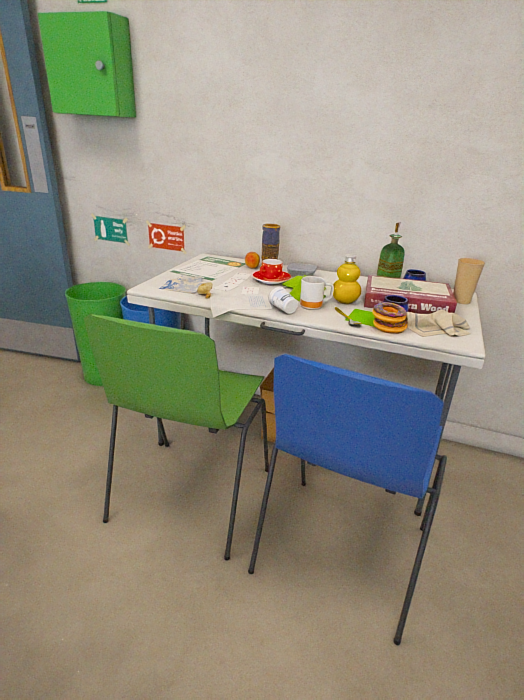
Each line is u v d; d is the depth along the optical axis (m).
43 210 2.309
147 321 2.145
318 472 1.926
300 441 1.225
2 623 1.314
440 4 1.530
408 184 1.783
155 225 2.257
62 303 2.531
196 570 1.486
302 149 1.868
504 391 1.985
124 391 1.397
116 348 1.295
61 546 1.549
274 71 1.787
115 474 1.867
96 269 2.504
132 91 2.005
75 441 2.044
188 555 1.536
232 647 1.277
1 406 2.264
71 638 1.283
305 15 1.676
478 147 1.654
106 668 1.218
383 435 1.075
